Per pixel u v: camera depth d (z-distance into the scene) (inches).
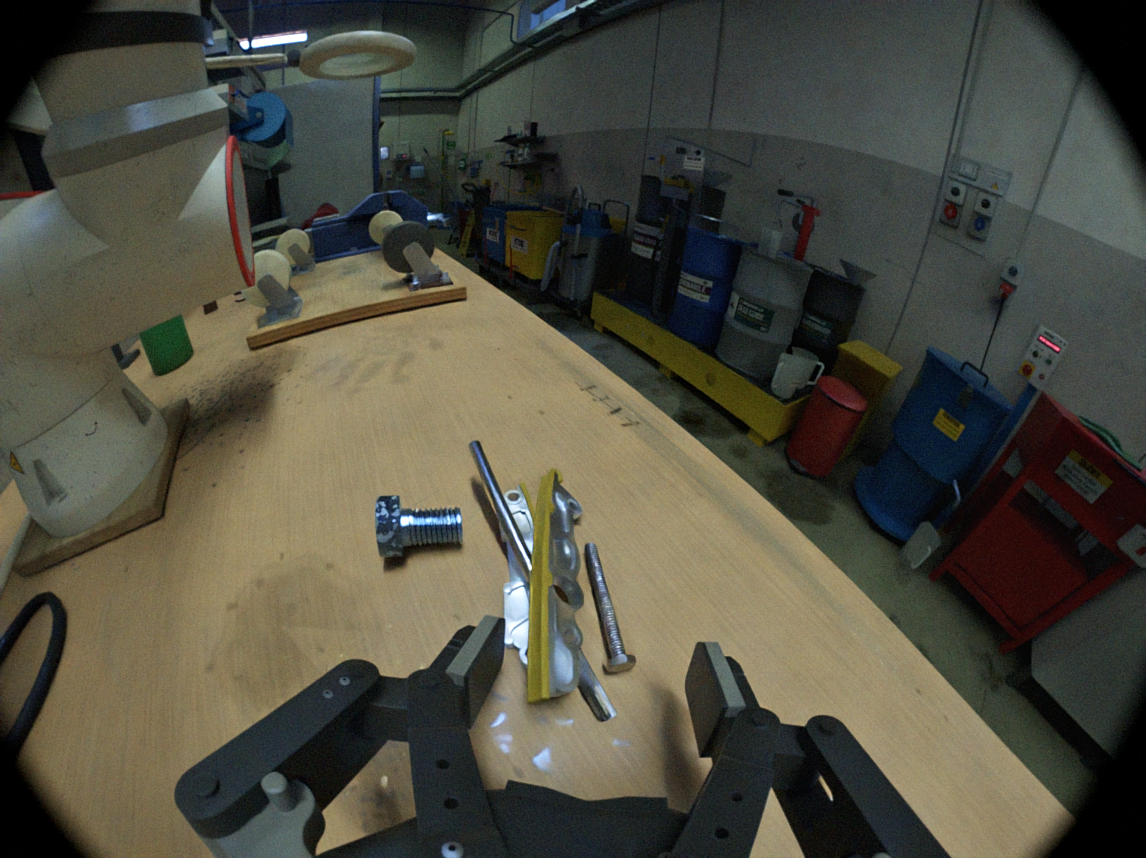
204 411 9.75
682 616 6.32
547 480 7.98
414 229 16.07
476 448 7.78
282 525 6.88
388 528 6.08
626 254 129.96
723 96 69.87
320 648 4.94
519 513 7.85
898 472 47.35
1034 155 18.59
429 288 17.67
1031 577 24.37
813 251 70.60
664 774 3.97
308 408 10.41
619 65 92.35
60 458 3.61
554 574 5.86
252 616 5.03
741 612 6.36
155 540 5.46
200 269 5.36
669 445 10.38
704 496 8.88
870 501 52.78
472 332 15.41
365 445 9.32
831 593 6.57
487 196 137.44
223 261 5.73
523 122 144.28
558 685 4.20
